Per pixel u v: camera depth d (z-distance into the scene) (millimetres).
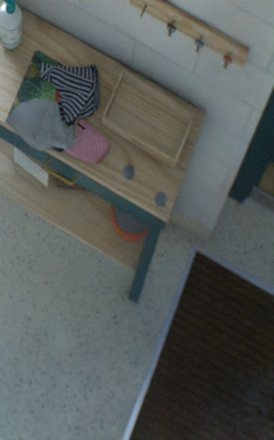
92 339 3958
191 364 3918
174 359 3925
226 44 2970
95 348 3946
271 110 3504
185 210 3991
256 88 3091
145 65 3338
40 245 4085
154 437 3824
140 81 3330
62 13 3371
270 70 2980
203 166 3643
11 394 3887
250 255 4067
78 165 3280
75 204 3849
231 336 3955
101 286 4029
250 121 3249
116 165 3280
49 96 3354
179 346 3942
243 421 3842
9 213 4129
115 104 3343
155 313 3991
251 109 3193
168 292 4019
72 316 3989
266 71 2995
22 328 3973
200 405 3865
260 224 4110
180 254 4071
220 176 3631
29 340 3957
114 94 3316
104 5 3201
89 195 3861
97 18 3280
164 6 2997
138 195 3246
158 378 3901
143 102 3345
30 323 3980
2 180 3881
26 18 3452
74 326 3976
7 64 3396
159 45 3204
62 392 3889
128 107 3339
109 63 3397
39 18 3452
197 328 3966
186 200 3920
